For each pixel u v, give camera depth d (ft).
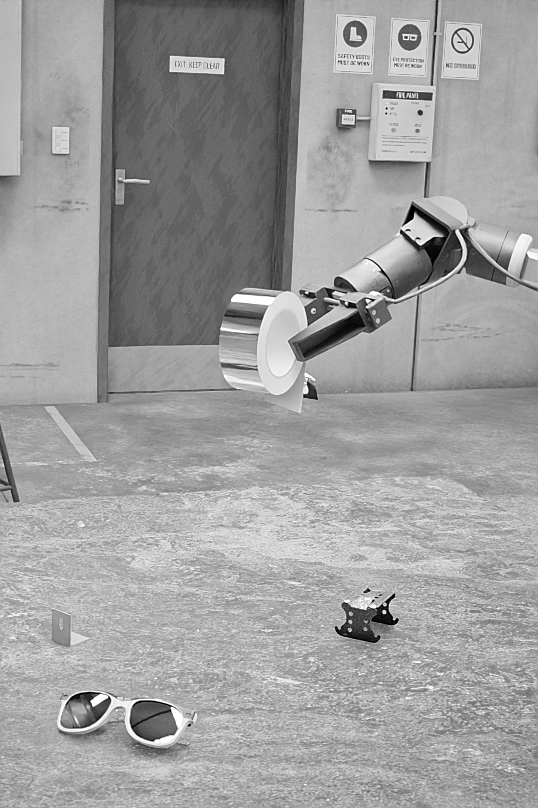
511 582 5.907
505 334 23.112
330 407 21.415
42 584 5.640
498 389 23.288
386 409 21.448
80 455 18.047
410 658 5.064
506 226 22.655
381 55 21.273
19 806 3.905
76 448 18.373
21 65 19.550
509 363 23.265
